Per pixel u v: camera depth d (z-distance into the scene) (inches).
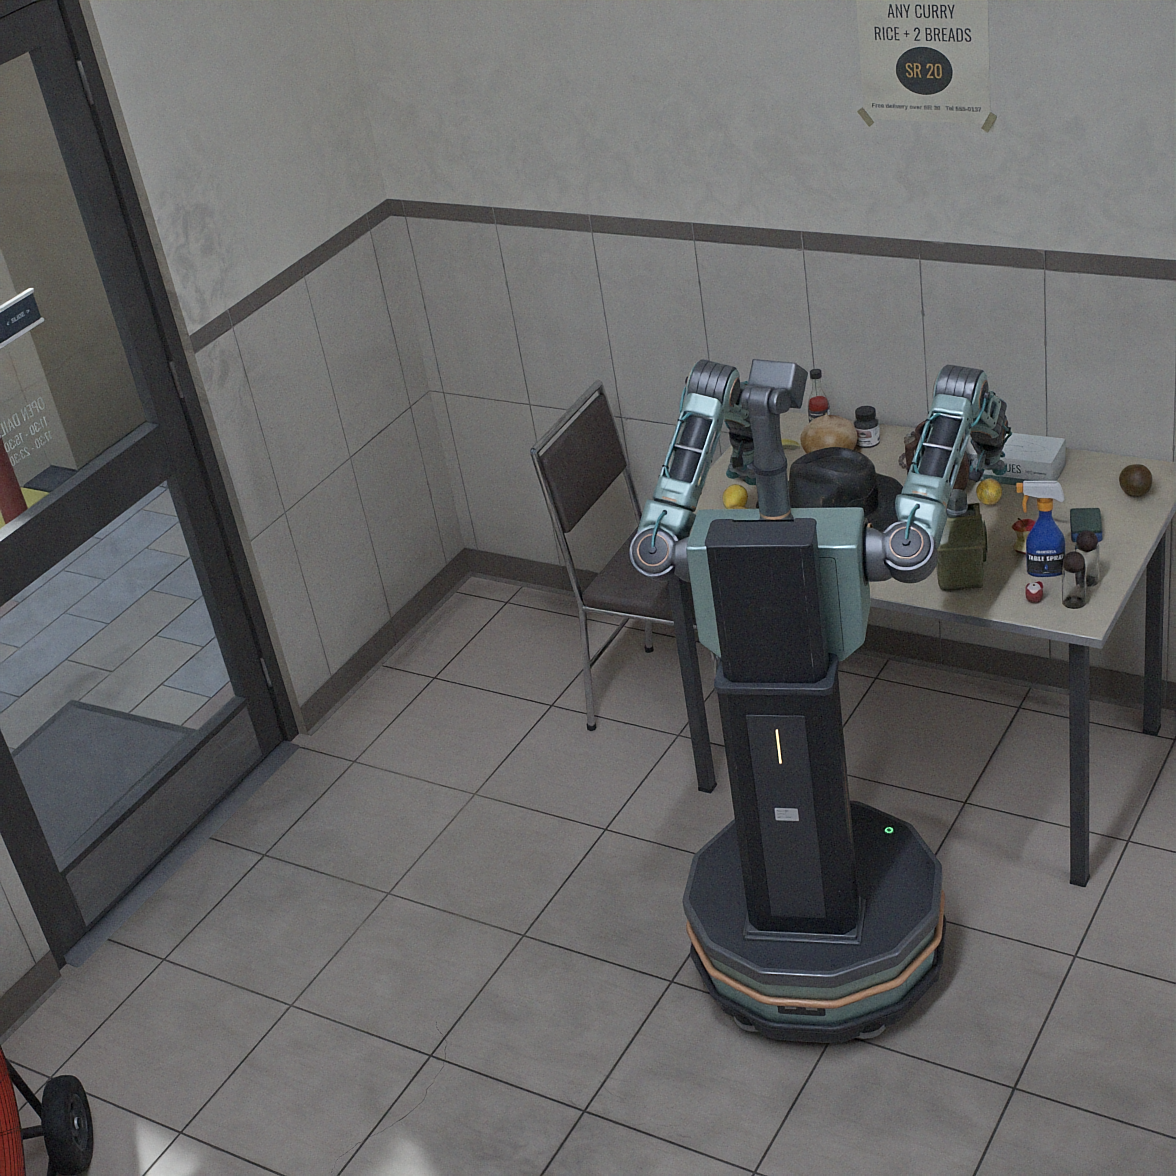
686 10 167.12
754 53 166.02
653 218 181.67
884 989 149.34
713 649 142.26
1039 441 167.64
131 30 162.43
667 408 194.24
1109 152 154.27
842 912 148.10
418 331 206.55
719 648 142.06
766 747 139.81
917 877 154.69
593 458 185.19
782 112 167.88
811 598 132.29
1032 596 151.05
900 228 168.29
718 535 132.18
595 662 191.60
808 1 160.56
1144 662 181.11
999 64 154.91
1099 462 168.40
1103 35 149.11
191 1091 160.67
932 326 172.29
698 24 167.28
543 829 182.74
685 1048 156.12
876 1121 146.69
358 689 207.91
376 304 199.54
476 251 195.70
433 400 211.39
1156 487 163.46
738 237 177.82
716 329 185.26
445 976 167.69
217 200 175.46
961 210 164.17
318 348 192.27
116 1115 159.67
